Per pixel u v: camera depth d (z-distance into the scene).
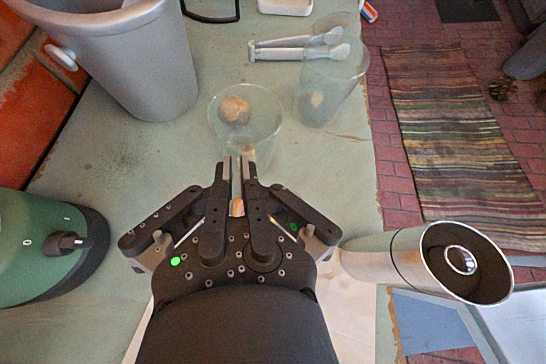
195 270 0.096
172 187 0.265
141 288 0.221
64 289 0.204
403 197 1.180
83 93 0.330
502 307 0.318
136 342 0.203
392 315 0.217
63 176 0.268
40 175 0.268
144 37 0.195
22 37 0.254
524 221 1.136
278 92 0.329
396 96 1.453
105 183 0.265
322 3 0.417
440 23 1.753
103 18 0.170
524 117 1.398
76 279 0.207
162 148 0.286
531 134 1.350
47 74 0.278
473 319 0.327
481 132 1.345
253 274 0.096
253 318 0.059
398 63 1.576
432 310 0.694
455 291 0.129
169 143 0.290
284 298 0.066
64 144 0.285
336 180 0.273
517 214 1.150
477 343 0.329
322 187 0.269
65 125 0.297
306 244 0.118
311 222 0.122
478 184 1.212
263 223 0.113
